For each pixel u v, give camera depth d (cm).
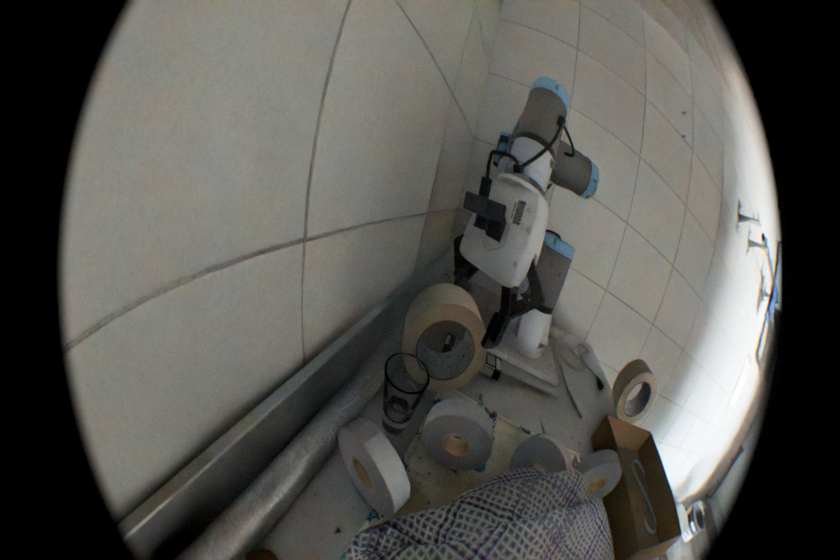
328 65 11.7
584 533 8.0
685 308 36.8
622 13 25.1
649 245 43.8
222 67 5.3
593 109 44.5
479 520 10.7
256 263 12.0
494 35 49.0
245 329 12.1
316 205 16.1
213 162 7.1
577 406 31.4
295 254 15.4
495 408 29.3
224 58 5.1
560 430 27.0
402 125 24.0
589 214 53.1
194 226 6.9
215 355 9.6
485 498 12.3
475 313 26.0
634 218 45.4
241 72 6.5
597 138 46.4
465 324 26.1
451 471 19.9
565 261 36.2
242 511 7.6
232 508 7.3
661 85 26.3
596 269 55.0
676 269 38.3
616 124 41.7
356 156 18.7
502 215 22.2
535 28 44.8
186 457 6.3
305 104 11.6
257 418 12.3
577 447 24.0
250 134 8.7
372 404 24.8
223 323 10.1
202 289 8.2
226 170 8.0
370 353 31.1
